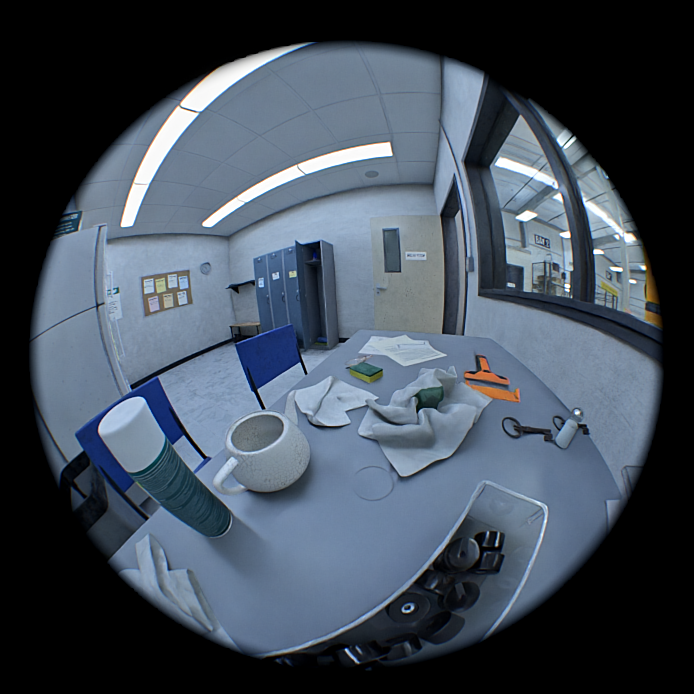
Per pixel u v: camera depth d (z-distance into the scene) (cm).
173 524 8.8
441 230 187.5
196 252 267.4
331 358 65.9
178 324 265.9
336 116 60.5
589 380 15.3
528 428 21.3
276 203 242.0
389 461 24.1
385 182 196.5
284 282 282.7
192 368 254.2
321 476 22.2
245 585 5.4
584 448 9.9
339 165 152.1
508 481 14.9
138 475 5.2
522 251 328.9
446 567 6.3
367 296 292.4
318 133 84.9
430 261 211.7
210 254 304.5
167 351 245.9
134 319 166.1
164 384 193.5
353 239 262.1
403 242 214.9
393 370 53.8
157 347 222.7
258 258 281.7
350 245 267.8
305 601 5.2
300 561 10.1
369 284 283.7
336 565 9.9
